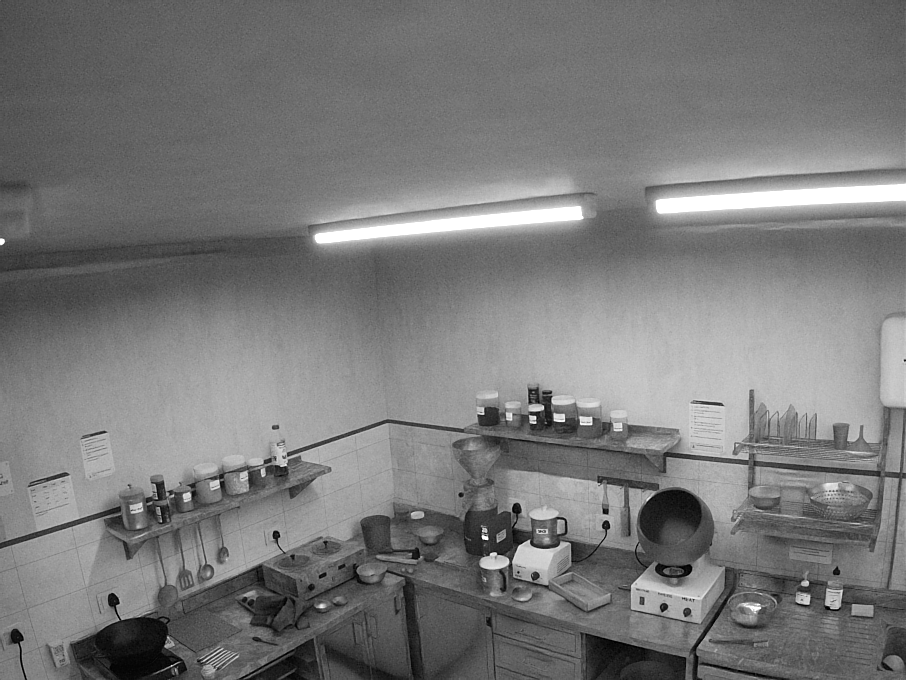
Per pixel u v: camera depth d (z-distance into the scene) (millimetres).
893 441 2638
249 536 3581
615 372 3423
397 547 3978
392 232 2501
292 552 3620
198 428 3348
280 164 947
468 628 3408
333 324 4062
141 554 3072
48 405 2735
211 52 407
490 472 3980
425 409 4226
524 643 3200
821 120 795
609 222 3333
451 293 3984
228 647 2920
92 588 2859
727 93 636
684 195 1818
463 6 370
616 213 3304
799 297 2827
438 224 2365
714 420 3137
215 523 3413
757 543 3062
